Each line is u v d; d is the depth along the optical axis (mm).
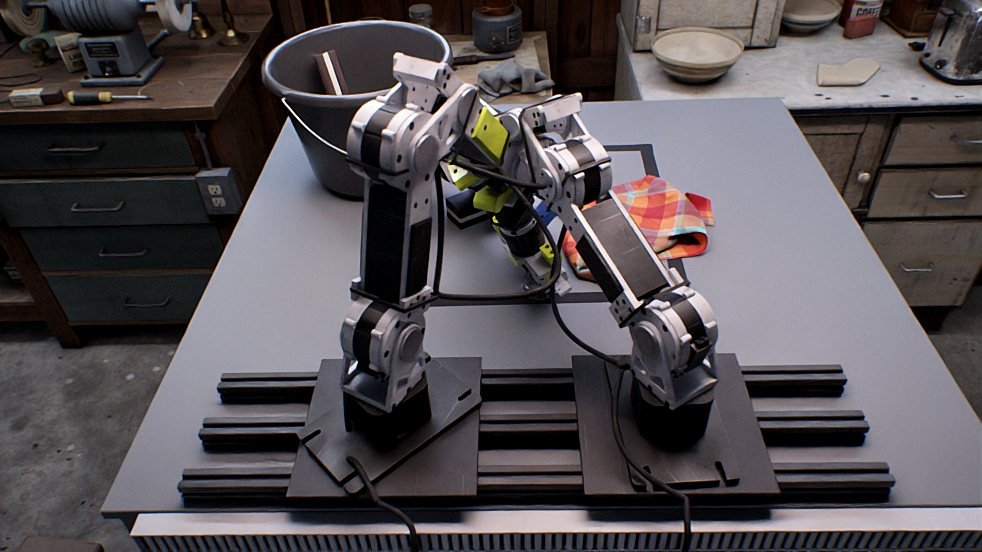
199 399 1055
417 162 753
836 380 1000
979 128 1883
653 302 847
